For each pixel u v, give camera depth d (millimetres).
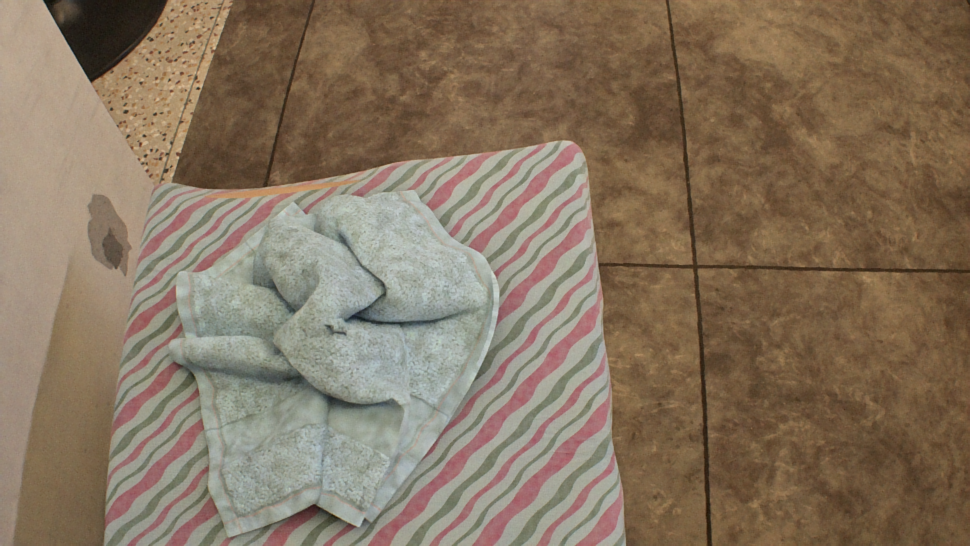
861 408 963
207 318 530
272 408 510
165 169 1211
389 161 1188
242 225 591
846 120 1186
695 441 960
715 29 1289
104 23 1379
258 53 1320
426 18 1332
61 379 663
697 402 984
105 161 739
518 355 529
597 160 1168
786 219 1104
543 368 524
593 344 529
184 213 597
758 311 1039
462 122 1216
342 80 1274
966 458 916
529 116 1214
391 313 509
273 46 1325
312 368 477
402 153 1194
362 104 1246
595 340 531
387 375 501
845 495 910
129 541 476
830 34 1278
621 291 1065
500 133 1202
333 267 491
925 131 1170
